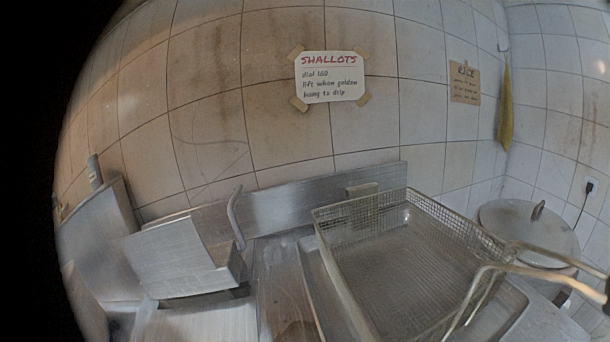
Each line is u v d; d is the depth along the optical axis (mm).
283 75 346
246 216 405
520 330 180
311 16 302
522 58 559
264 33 280
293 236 442
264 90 342
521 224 459
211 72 265
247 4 220
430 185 662
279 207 435
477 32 484
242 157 378
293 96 374
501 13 479
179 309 205
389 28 384
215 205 359
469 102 593
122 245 125
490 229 511
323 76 382
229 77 292
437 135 591
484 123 675
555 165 602
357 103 443
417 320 233
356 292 288
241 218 400
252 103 342
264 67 319
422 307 252
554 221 427
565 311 539
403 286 293
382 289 297
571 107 433
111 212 166
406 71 459
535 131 659
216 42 236
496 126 720
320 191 466
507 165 872
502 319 207
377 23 367
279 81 348
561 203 602
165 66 189
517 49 556
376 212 387
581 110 389
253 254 381
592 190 424
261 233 437
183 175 318
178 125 272
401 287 291
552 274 73
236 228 292
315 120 421
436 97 532
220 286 241
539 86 548
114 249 181
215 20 203
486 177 817
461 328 213
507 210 540
